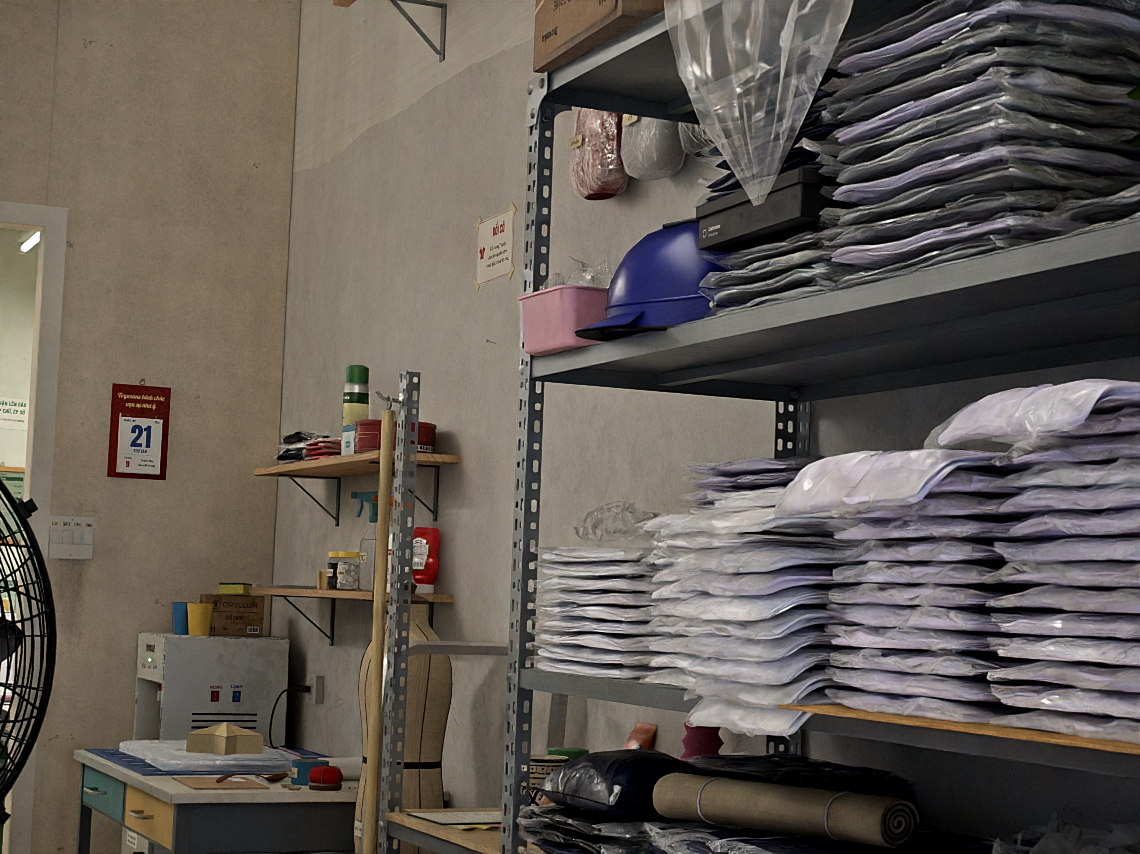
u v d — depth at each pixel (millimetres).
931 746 1995
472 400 4550
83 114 5764
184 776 4612
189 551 5812
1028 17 1993
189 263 5866
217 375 5880
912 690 1946
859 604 2181
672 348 2572
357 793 4305
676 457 3616
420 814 3618
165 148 5858
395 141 5169
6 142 5668
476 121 4649
